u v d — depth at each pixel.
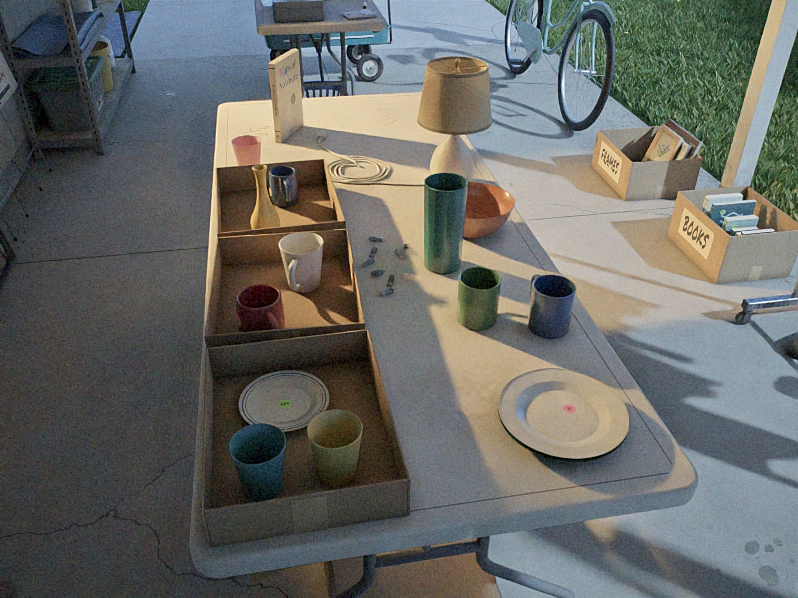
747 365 2.463
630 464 1.108
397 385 1.255
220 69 5.169
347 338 1.264
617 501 1.055
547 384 1.233
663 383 2.383
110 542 1.854
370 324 1.402
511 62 4.736
